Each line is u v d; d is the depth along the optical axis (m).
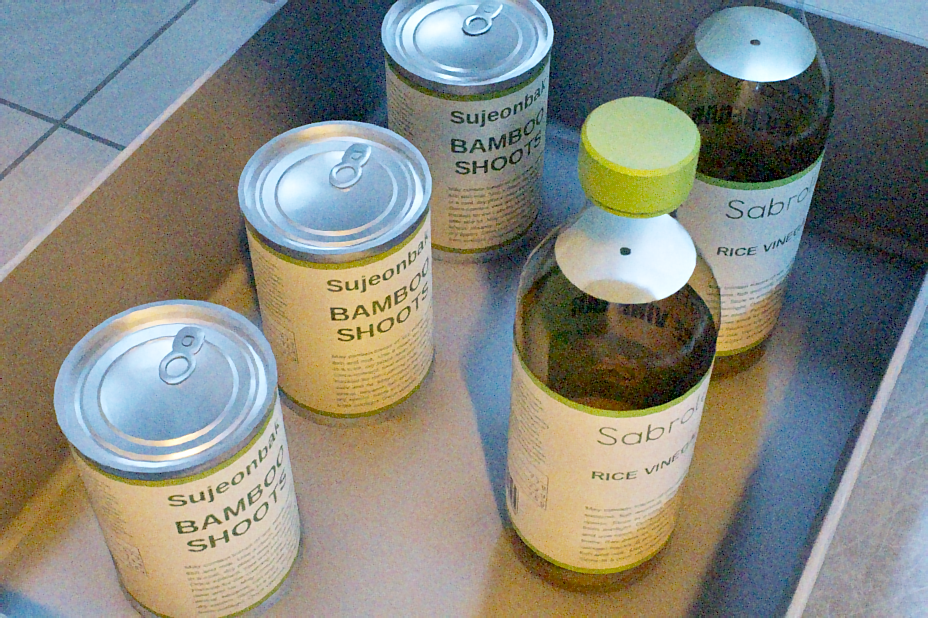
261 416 0.453
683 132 0.391
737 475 0.571
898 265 0.651
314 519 0.555
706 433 0.585
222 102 0.577
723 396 0.598
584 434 0.449
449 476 0.569
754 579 0.538
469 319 0.626
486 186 0.613
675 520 0.518
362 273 0.514
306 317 0.533
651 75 0.660
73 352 0.470
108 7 1.096
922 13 1.100
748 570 0.541
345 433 0.583
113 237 0.540
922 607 0.535
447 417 0.589
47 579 0.536
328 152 0.544
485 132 0.589
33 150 0.984
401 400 0.586
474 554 0.545
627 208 0.391
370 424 0.585
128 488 0.448
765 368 0.609
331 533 0.550
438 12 0.605
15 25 1.080
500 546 0.547
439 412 0.591
